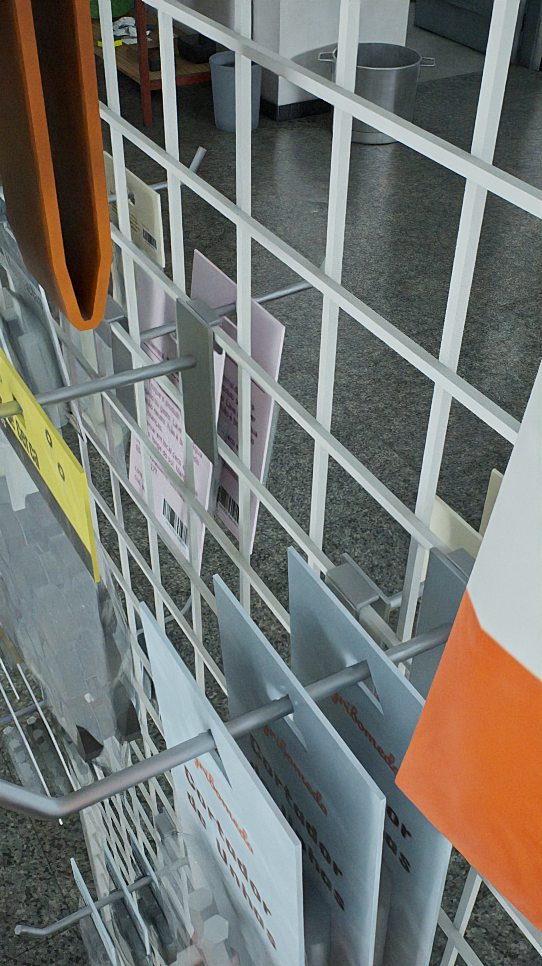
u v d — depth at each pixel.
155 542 0.501
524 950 1.576
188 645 2.064
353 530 2.354
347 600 0.301
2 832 1.722
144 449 0.459
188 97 4.795
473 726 0.147
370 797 0.201
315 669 0.271
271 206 3.809
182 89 4.888
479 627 0.141
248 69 0.263
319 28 4.384
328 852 0.247
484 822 0.153
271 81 4.488
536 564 0.124
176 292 0.349
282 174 4.060
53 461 0.298
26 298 0.473
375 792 0.198
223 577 2.223
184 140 4.343
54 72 0.214
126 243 0.379
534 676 0.128
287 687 0.224
